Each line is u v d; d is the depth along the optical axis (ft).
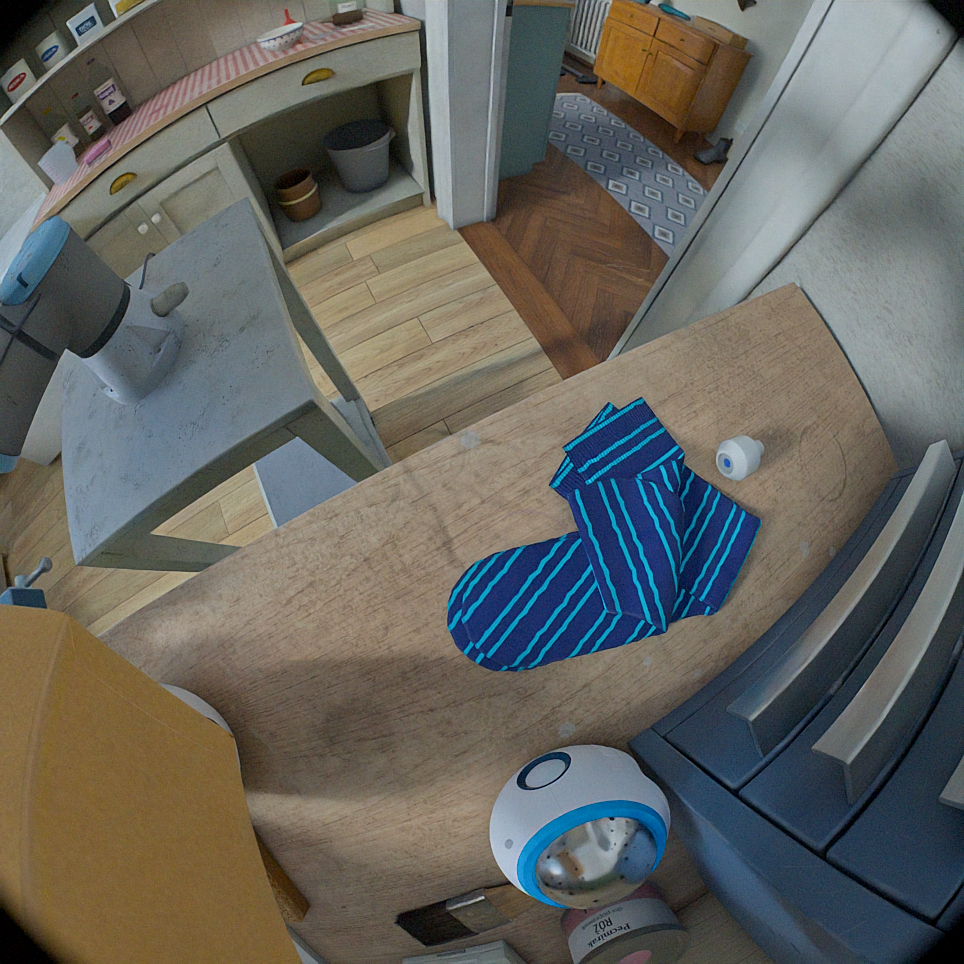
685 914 0.614
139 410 1.019
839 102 0.511
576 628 0.861
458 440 0.963
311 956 0.527
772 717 0.493
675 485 0.911
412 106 3.146
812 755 0.394
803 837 0.262
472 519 0.923
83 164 1.554
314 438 1.257
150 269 1.162
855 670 0.485
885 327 0.923
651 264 4.651
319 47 1.850
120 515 0.938
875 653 0.472
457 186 3.895
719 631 0.881
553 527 0.926
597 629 0.861
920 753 0.213
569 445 0.956
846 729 0.312
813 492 0.978
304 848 0.694
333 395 4.037
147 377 0.978
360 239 4.549
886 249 0.750
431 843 0.729
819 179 0.795
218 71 1.813
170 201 2.485
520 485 0.945
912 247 0.637
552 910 0.670
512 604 0.868
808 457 1.003
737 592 0.905
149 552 1.254
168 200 2.458
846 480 0.995
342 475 2.787
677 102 4.679
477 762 0.793
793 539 0.942
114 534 0.930
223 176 2.658
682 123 4.968
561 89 5.933
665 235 4.798
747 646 0.872
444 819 0.750
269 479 2.756
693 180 5.270
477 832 0.743
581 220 4.773
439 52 2.220
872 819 0.195
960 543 0.361
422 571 0.892
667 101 4.837
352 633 0.852
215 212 2.987
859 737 0.280
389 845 0.720
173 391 1.038
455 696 0.831
